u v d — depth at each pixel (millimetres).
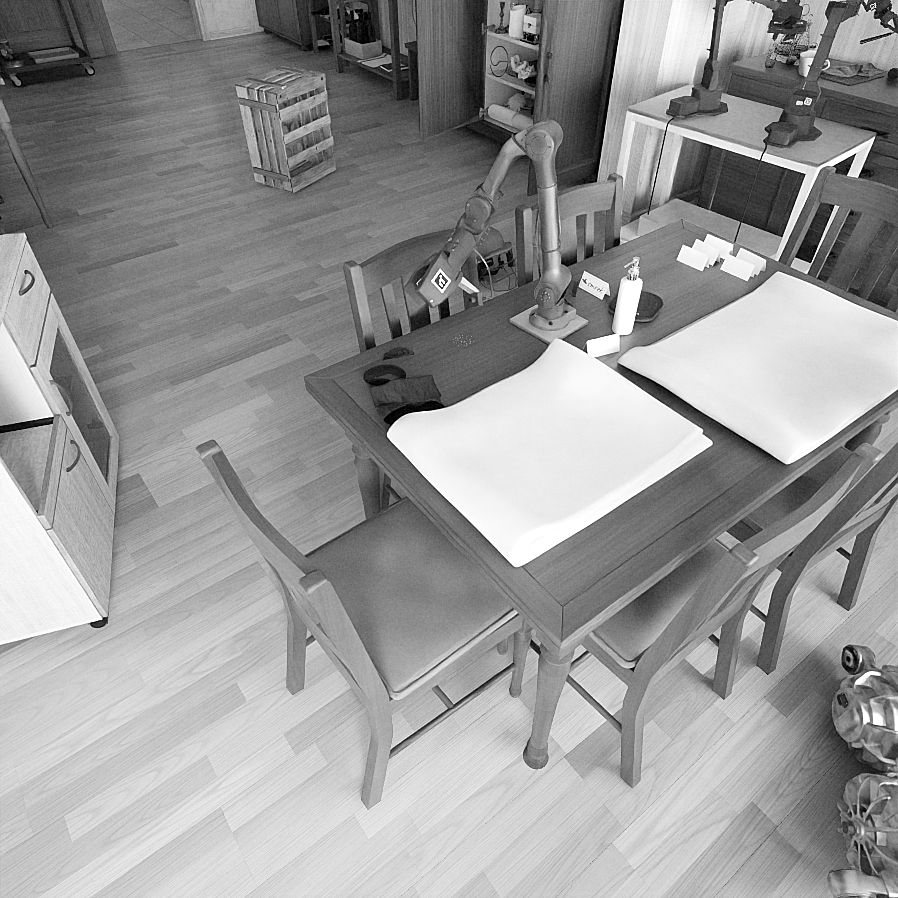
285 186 4183
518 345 1739
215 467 1246
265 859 1578
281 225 3899
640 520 1317
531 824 1628
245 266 3560
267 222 3926
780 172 3284
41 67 5659
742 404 1502
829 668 1917
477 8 4231
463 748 1756
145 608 2062
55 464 1812
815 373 1626
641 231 3446
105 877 1556
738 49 3621
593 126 3833
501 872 1557
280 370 2915
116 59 6273
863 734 1614
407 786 1690
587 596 1192
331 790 1684
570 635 1138
